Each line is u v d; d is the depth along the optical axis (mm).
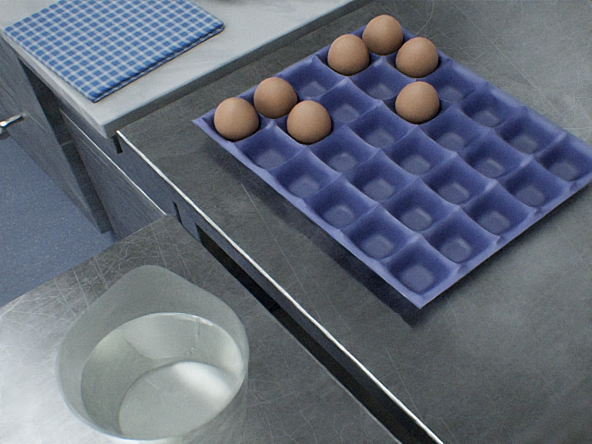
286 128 812
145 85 872
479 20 930
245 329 697
